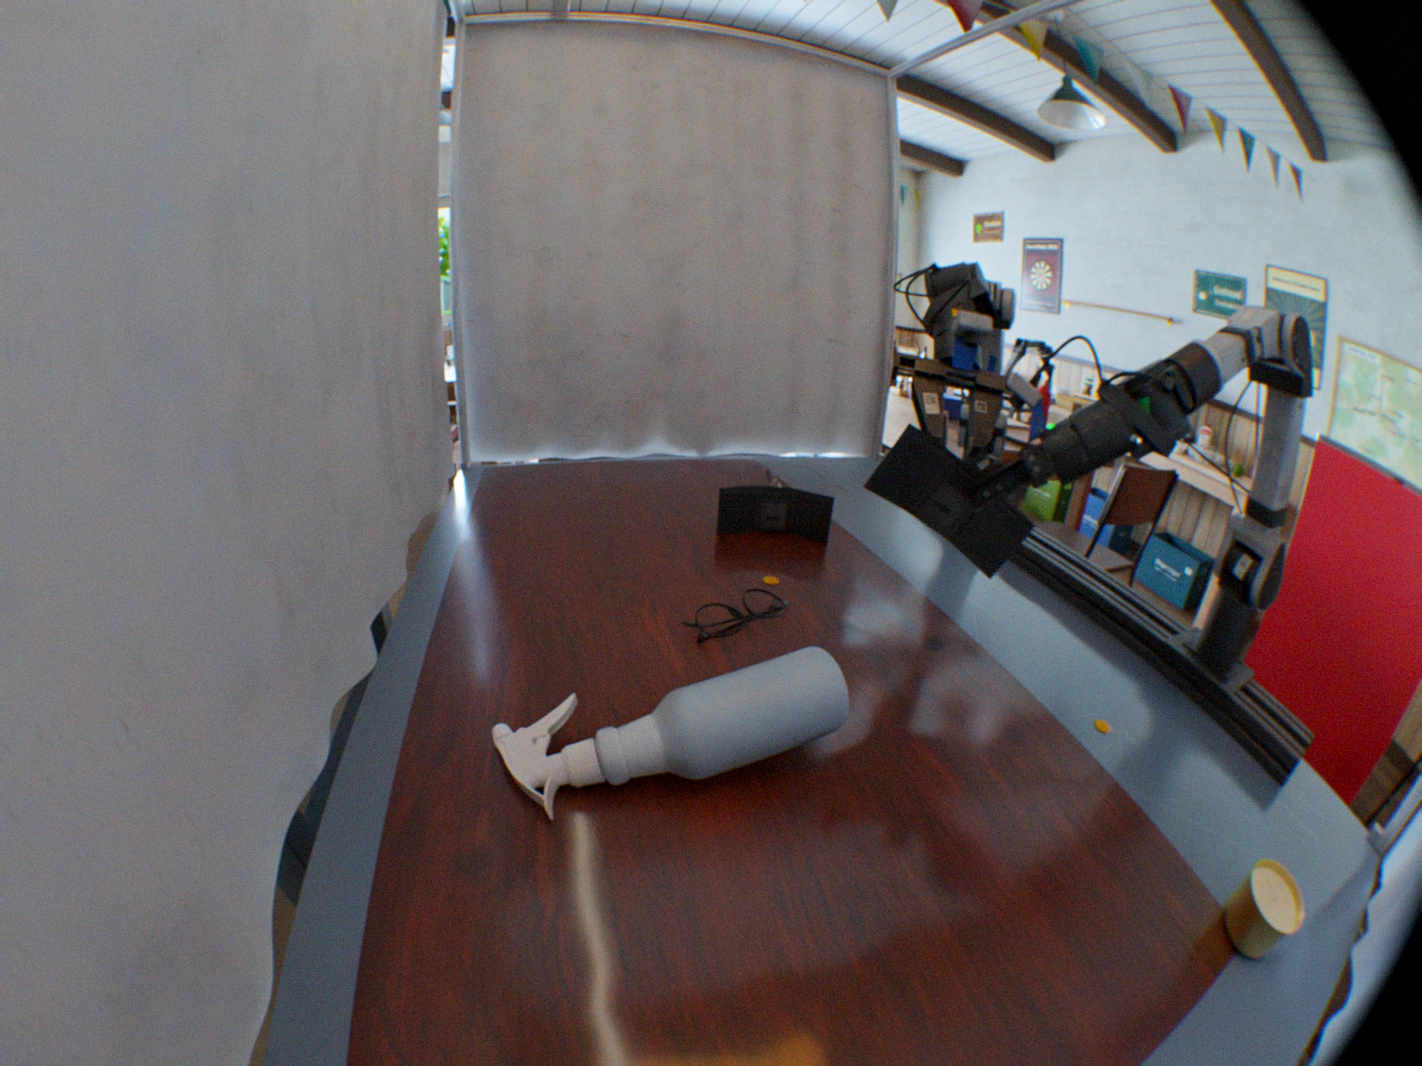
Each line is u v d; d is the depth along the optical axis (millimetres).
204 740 243
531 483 1072
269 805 306
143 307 187
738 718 365
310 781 366
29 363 112
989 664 509
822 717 369
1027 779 353
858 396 1273
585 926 281
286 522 385
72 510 149
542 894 302
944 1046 177
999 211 3154
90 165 116
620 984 245
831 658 387
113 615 175
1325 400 876
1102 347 2524
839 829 342
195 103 165
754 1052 200
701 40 842
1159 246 1787
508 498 990
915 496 471
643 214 1034
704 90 903
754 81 908
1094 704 422
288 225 317
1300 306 888
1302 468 1112
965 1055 167
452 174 904
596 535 832
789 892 298
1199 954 144
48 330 120
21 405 110
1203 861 211
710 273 1095
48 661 122
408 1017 212
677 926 281
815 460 1272
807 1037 204
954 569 727
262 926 235
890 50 1907
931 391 476
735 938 270
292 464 383
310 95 291
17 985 52
